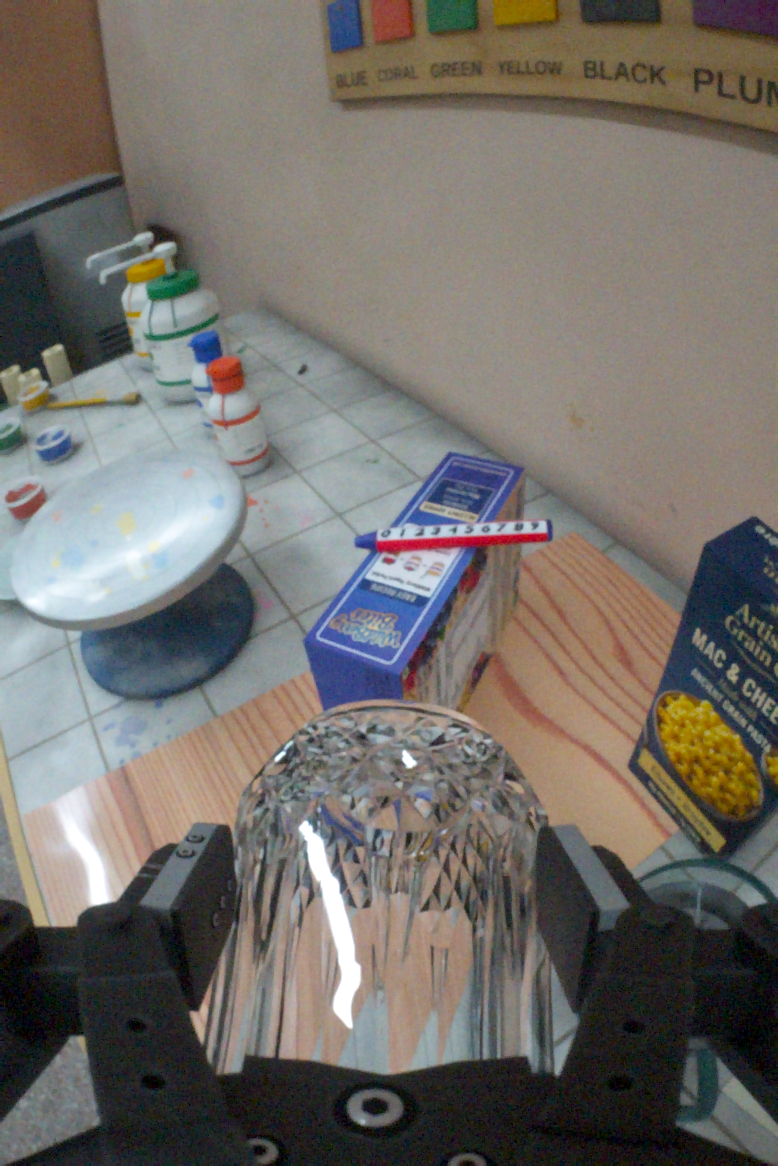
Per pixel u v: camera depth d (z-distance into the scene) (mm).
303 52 619
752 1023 69
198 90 943
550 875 111
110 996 54
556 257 497
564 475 635
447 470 459
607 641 517
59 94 1445
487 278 588
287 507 677
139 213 1782
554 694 485
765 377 381
